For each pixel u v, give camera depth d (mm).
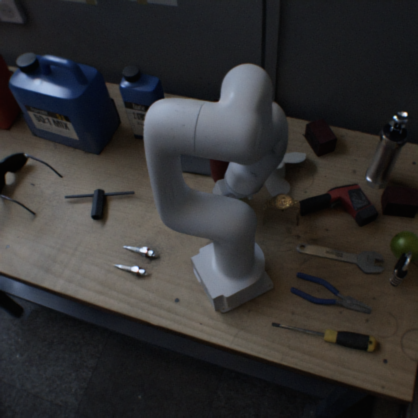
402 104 953
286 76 1171
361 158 1150
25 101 1116
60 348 1875
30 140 1271
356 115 1203
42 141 1265
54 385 1798
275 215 1084
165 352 1837
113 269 1045
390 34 965
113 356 1843
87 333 1901
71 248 1081
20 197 1171
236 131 606
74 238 1095
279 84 1203
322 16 986
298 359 910
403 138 945
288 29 1046
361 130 1243
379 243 1026
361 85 1112
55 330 1917
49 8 1229
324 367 897
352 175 1125
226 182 923
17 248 1093
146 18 1156
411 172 1117
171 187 738
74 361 1843
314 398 1700
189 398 1737
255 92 632
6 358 1868
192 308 983
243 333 946
